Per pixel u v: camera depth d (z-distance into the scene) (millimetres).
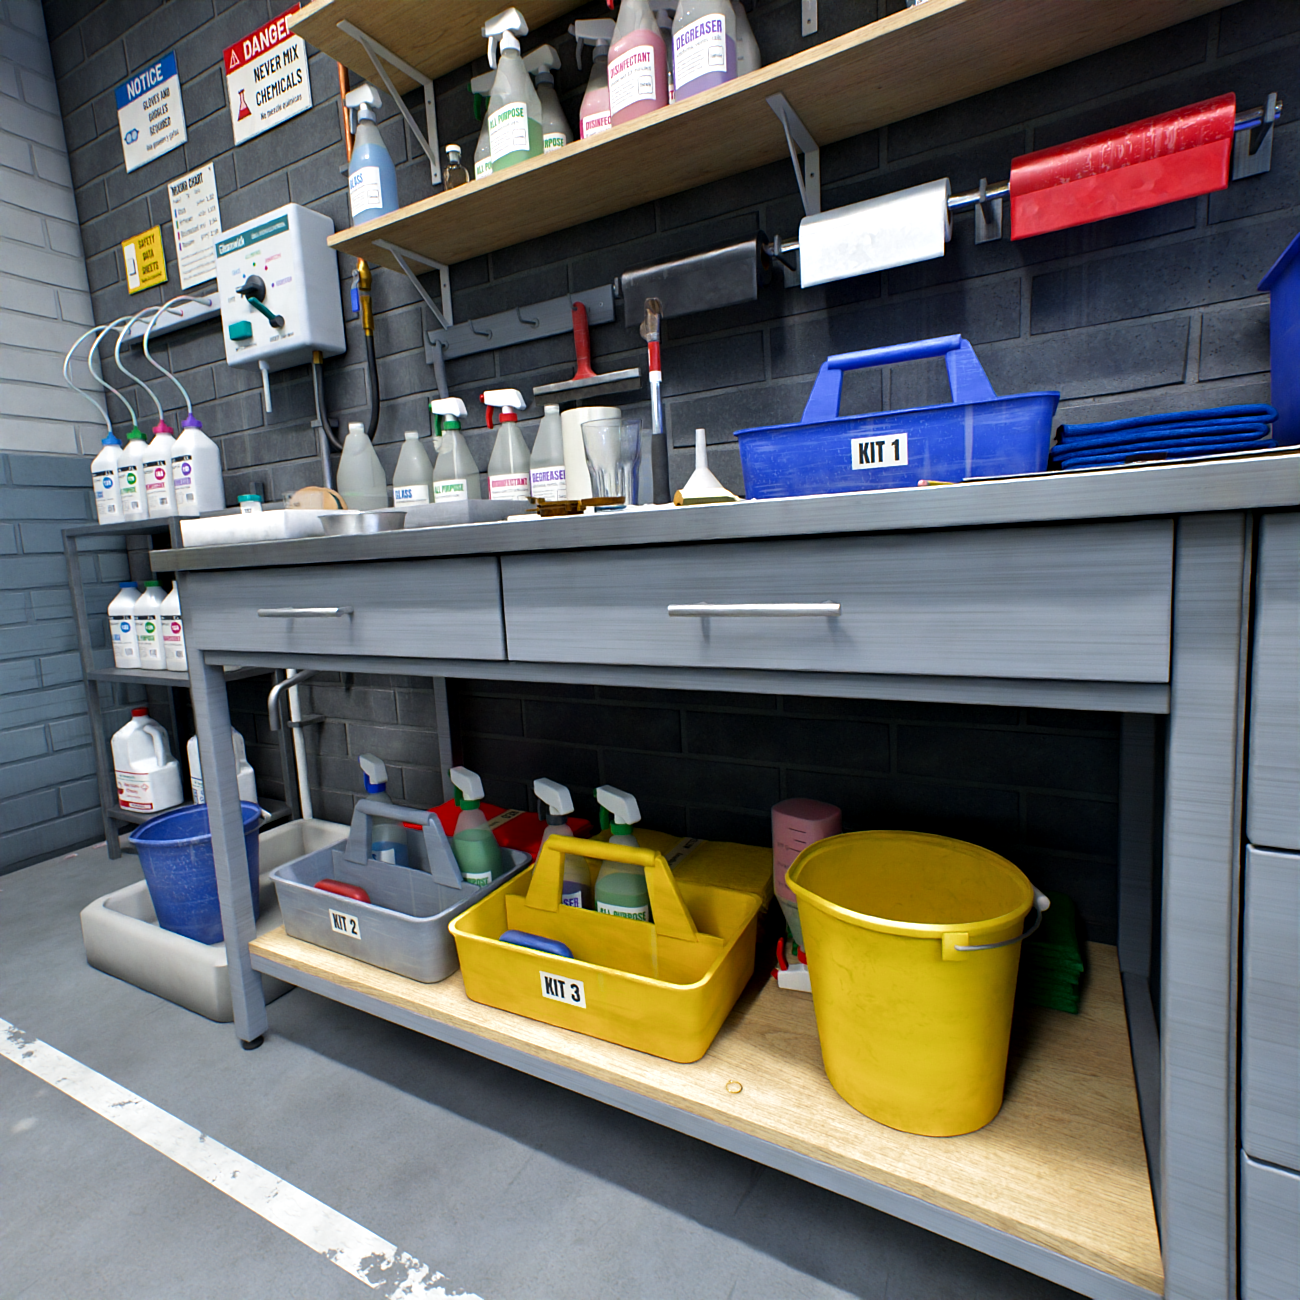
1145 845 1121
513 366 1661
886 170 1241
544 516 924
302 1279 943
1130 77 1072
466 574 948
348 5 1432
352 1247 979
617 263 1502
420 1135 1154
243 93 1965
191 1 2021
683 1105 925
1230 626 581
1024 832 1268
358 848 1425
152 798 2238
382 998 1192
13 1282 976
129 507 2178
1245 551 574
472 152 1641
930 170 1207
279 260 1809
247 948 1364
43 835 2353
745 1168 1058
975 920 965
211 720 1302
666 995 966
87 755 2453
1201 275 1060
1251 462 539
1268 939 588
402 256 1642
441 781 1943
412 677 1946
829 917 852
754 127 1207
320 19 1465
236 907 1345
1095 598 613
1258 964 593
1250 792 585
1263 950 590
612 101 1242
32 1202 1092
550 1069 1029
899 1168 804
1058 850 1246
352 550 1018
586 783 1713
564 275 1567
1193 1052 631
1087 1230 729
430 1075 1284
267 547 1108
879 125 1227
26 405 2304
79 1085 1323
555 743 1744
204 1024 1468
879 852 1031
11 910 2030
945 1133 839
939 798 1327
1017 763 1257
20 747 2298
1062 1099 887
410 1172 1088
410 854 1555
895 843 1027
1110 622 610
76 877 2218
